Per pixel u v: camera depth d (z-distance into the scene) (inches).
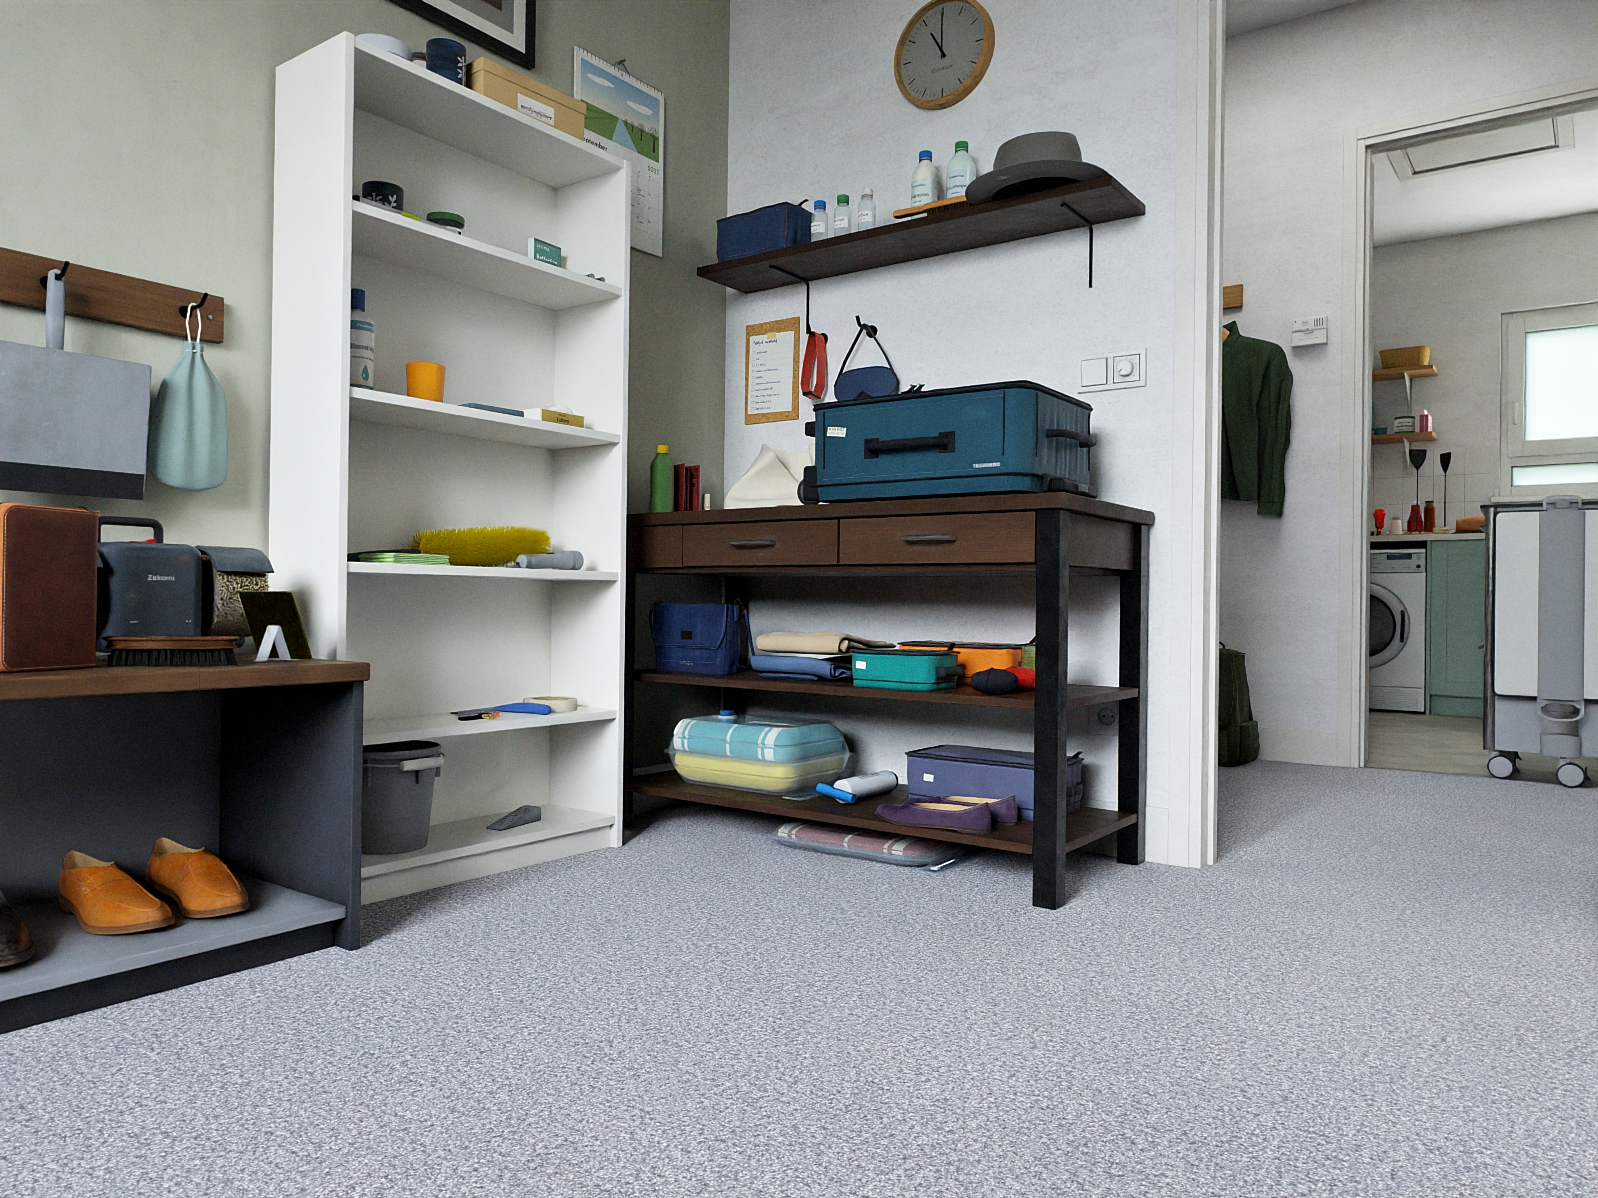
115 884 62.13
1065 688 77.80
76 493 66.76
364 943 67.60
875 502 85.21
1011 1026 55.61
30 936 59.61
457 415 81.36
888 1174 41.09
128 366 68.32
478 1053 51.52
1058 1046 53.17
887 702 107.39
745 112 118.75
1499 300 234.79
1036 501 77.32
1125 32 94.07
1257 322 154.99
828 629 111.61
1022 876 86.22
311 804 68.65
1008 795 87.48
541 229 98.27
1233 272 156.98
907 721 106.03
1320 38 150.54
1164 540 91.64
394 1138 43.35
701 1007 57.68
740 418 118.71
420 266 86.81
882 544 85.43
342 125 73.63
